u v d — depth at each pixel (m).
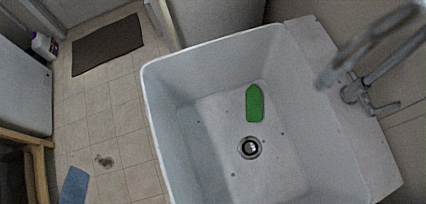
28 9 1.295
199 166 0.737
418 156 0.341
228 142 0.759
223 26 0.668
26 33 1.487
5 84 1.014
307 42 0.525
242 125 0.777
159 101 0.617
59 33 1.664
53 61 1.676
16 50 1.169
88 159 1.330
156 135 0.476
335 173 0.501
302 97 0.582
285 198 0.671
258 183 0.699
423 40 0.220
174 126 0.696
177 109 0.816
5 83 1.016
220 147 0.755
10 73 1.076
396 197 0.426
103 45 1.658
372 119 0.437
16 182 1.136
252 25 0.744
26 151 1.216
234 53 0.623
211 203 0.688
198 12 0.597
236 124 0.780
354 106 0.453
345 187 0.464
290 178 0.694
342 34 0.498
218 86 0.782
